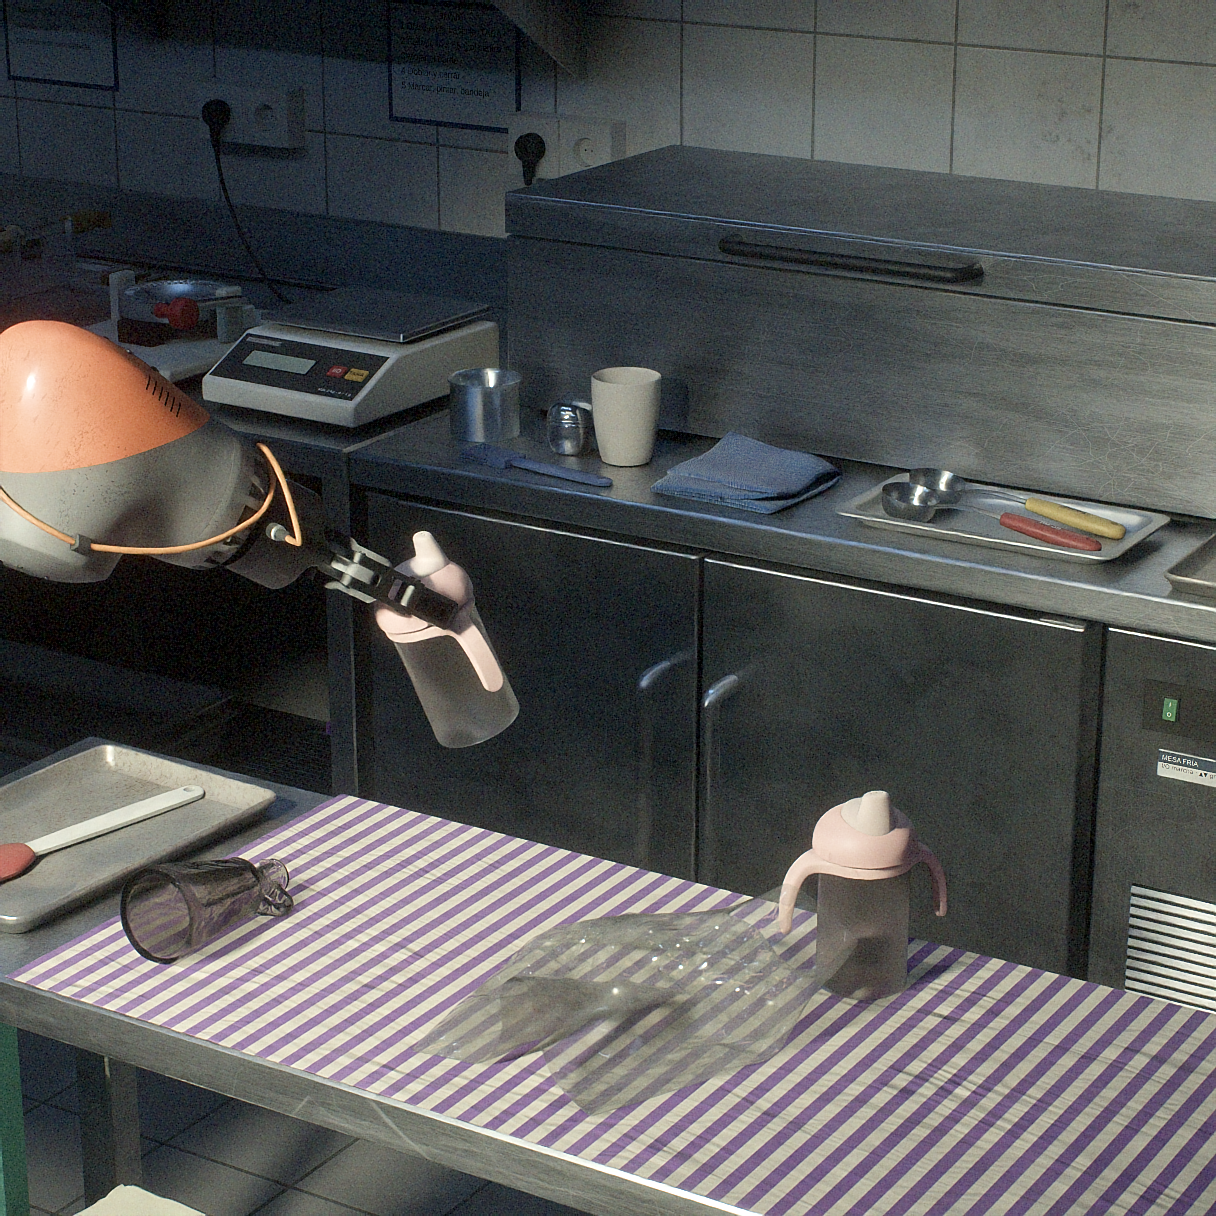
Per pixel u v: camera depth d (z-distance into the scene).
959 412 3.230
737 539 3.155
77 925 2.177
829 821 2.037
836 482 3.270
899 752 3.133
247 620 4.557
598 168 3.616
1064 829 3.051
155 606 4.655
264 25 4.215
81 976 2.092
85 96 4.434
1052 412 3.169
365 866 2.276
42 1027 2.086
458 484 3.337
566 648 3.333
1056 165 3.621
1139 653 2.947
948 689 3.078
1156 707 2.953
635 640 3.278
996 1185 1.814
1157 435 3.111
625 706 3.311
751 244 3.256
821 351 3.302
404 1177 3.552
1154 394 3.100
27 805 2.389
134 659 4.713
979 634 3.040
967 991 2.070
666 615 3.245
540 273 3.477
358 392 3.466
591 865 2.278
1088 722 3.027
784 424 3.355
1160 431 3.108
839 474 3.278
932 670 3.082
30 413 1.868
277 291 4.172
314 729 4.429
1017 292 3.146
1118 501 3.157
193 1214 2.434
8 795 2.384
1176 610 2.901
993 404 3.205
